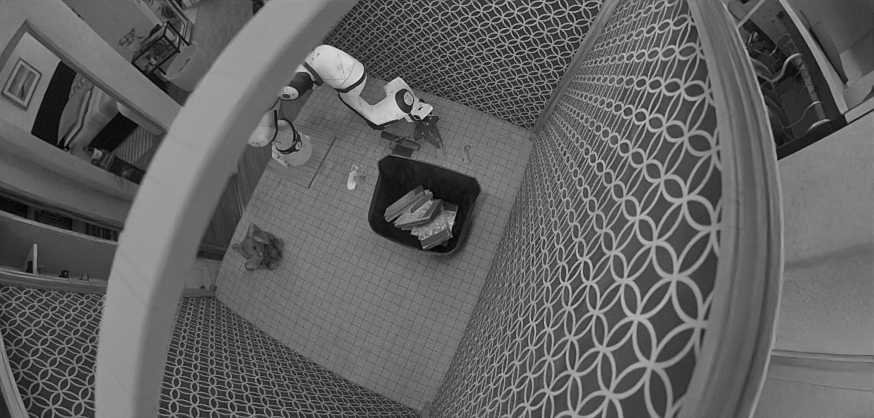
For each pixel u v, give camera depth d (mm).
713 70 137
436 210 955
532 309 475
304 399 734
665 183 224
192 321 767
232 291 1094
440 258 1133
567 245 437
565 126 732
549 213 609
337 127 1263
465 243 1146
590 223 378
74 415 150
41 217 459
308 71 652
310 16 89
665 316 169
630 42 386
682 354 135
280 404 641
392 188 1115
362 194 1190
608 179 363
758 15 328
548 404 274
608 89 458
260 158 2101
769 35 345
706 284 138
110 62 722
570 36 695
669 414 119
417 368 1039
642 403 148
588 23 620
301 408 677
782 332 306
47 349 182
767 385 1245
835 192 100
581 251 375
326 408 744
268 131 872
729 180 115
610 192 345
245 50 85
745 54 118
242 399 564
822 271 116
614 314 239
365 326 1074
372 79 1324
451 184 1012
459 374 803
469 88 1154
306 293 1099
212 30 2563
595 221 364
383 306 1092
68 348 240
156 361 68
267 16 90
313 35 96
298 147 1113
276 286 1103
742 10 423
